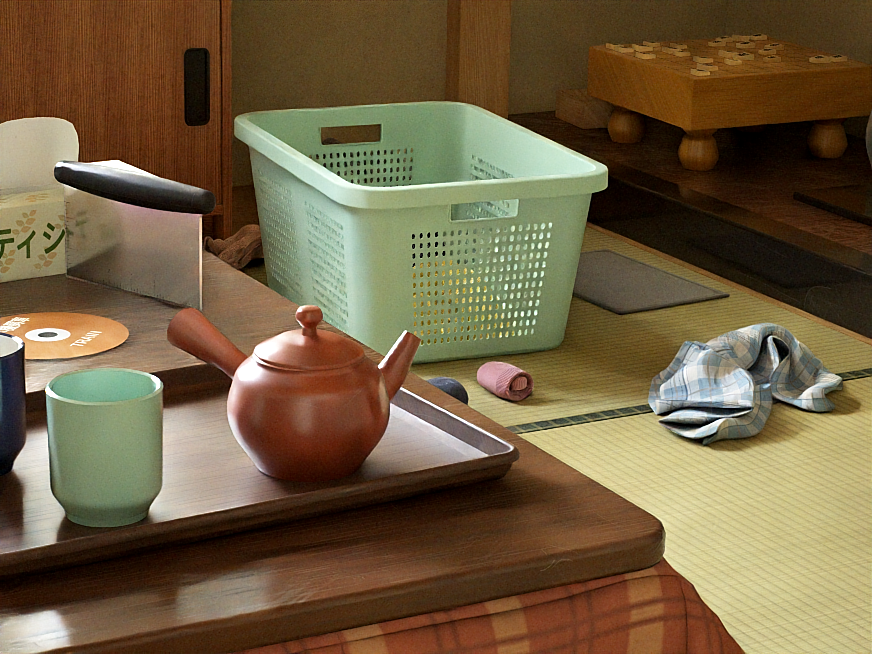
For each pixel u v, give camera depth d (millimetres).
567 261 2983
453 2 4006
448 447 1455
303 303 3138
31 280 1830
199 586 1240
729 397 2726
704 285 3346
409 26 4002
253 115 3265
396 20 3986
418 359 2950
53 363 1620
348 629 1246
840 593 2261
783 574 2305
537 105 4151
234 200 3819
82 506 1299
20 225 1819
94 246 1812
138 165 3424
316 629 1228
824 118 3754
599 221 3688
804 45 4105
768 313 3227
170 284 1767
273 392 1364
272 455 1375
